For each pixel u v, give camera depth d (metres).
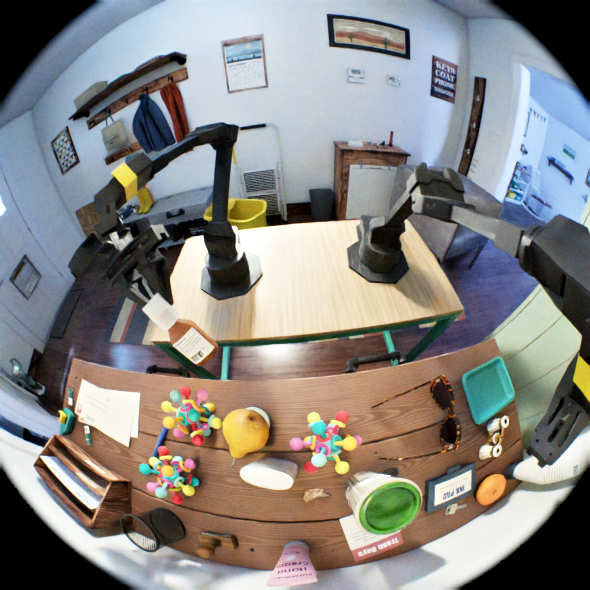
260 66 1.046
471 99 0.996
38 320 1.173
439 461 0.234
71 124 0.876
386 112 1.361
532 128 1.448
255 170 1.805
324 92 1.260
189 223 2.108
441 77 0.951
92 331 1.371
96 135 1.131
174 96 1.075
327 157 1.737
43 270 1.305
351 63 1.032
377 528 0.112
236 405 0.345
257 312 0.574
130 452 0.257
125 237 0.259
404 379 0.353
